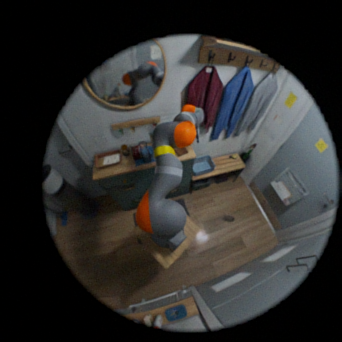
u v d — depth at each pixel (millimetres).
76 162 1268
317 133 1042
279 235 1791
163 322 690
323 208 1137
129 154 1232
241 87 1089
